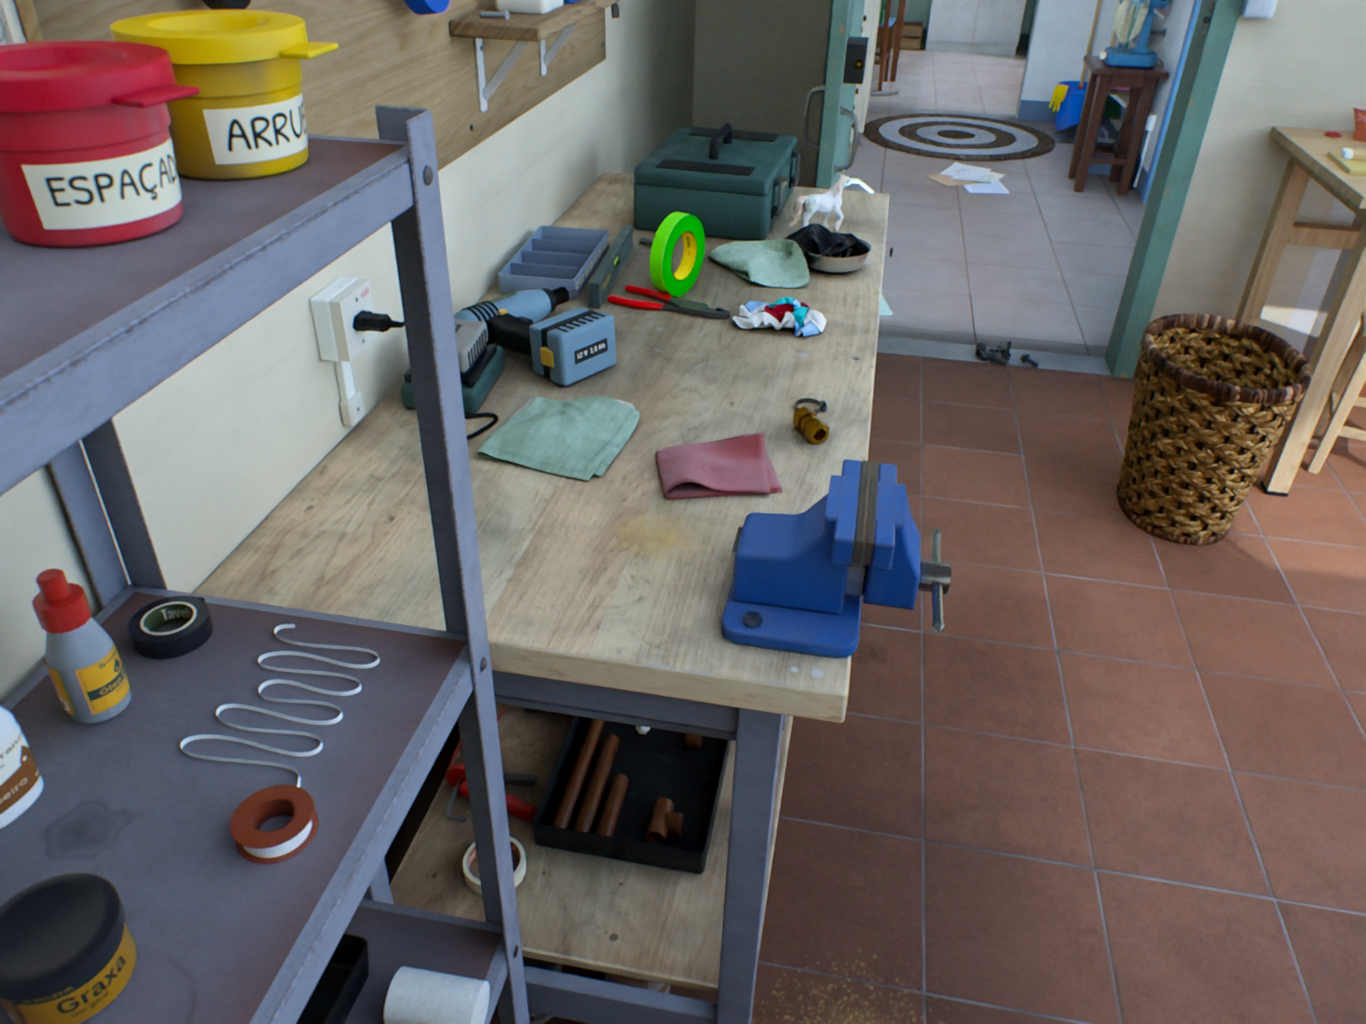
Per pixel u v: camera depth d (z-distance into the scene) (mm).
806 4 3089
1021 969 1644
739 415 1341
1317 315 3293
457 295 1575
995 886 1774
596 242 1870
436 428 748
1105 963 1656
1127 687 2207
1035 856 1829
